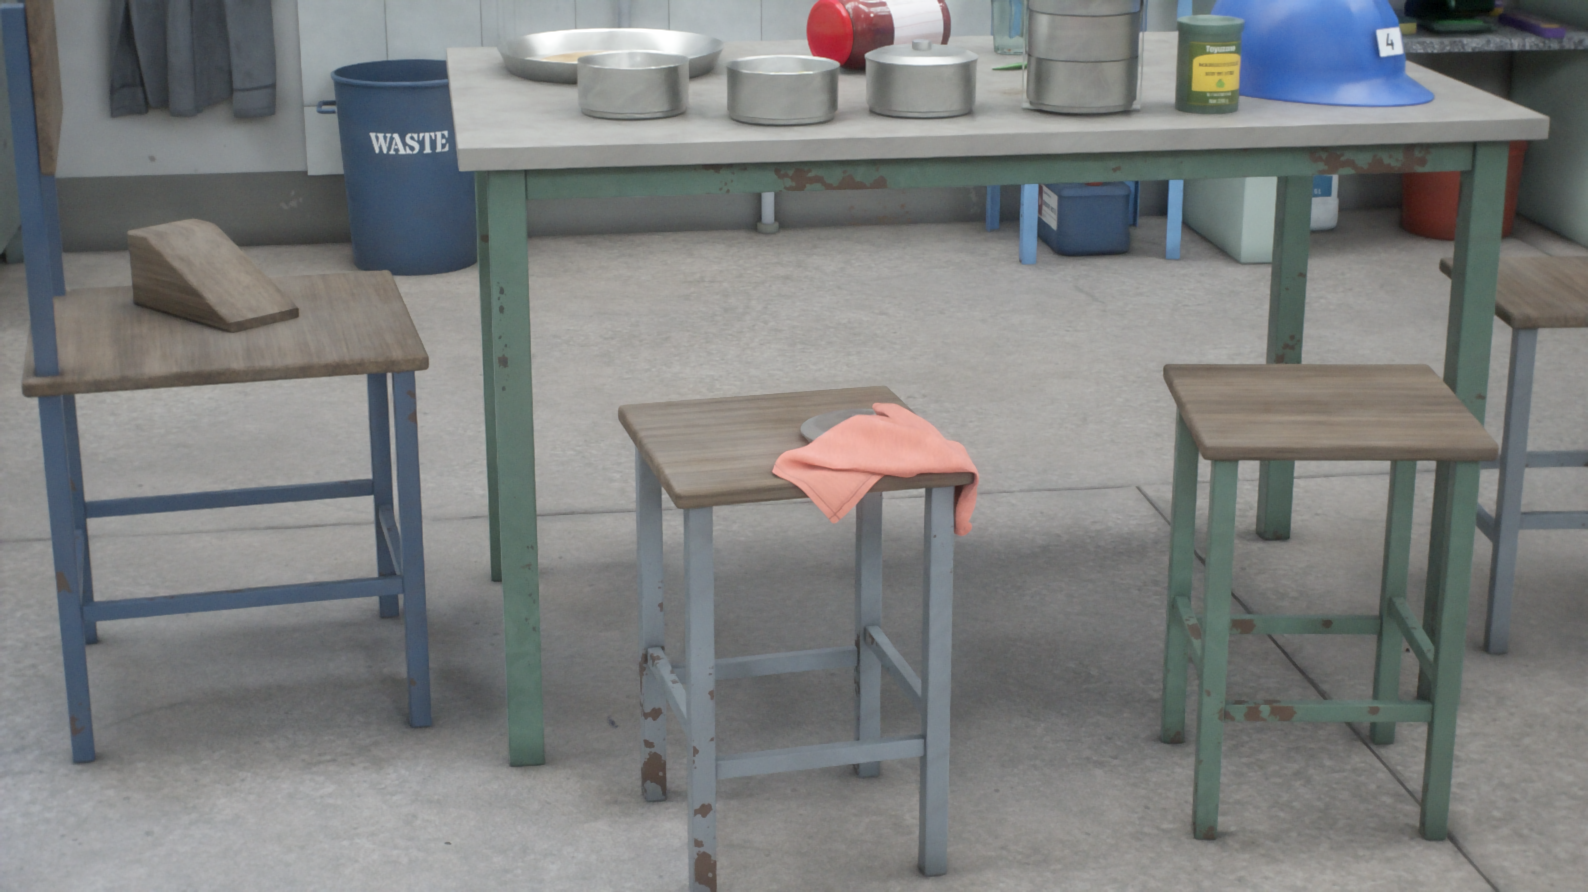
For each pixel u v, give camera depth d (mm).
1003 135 2643
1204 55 2731
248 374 2723
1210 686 2583
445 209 5029
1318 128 2694
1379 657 2840
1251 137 2686
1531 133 2733
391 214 5006
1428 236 5380
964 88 2726
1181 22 2740
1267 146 2692
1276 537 3534
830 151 2620
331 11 5179
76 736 2811
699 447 2473
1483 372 2845
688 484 2363
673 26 5297
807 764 2488
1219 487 2517
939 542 2446
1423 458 2491
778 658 2718
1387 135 2709
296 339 2828
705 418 2568
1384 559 2816
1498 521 3083
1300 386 2681
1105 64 2708
